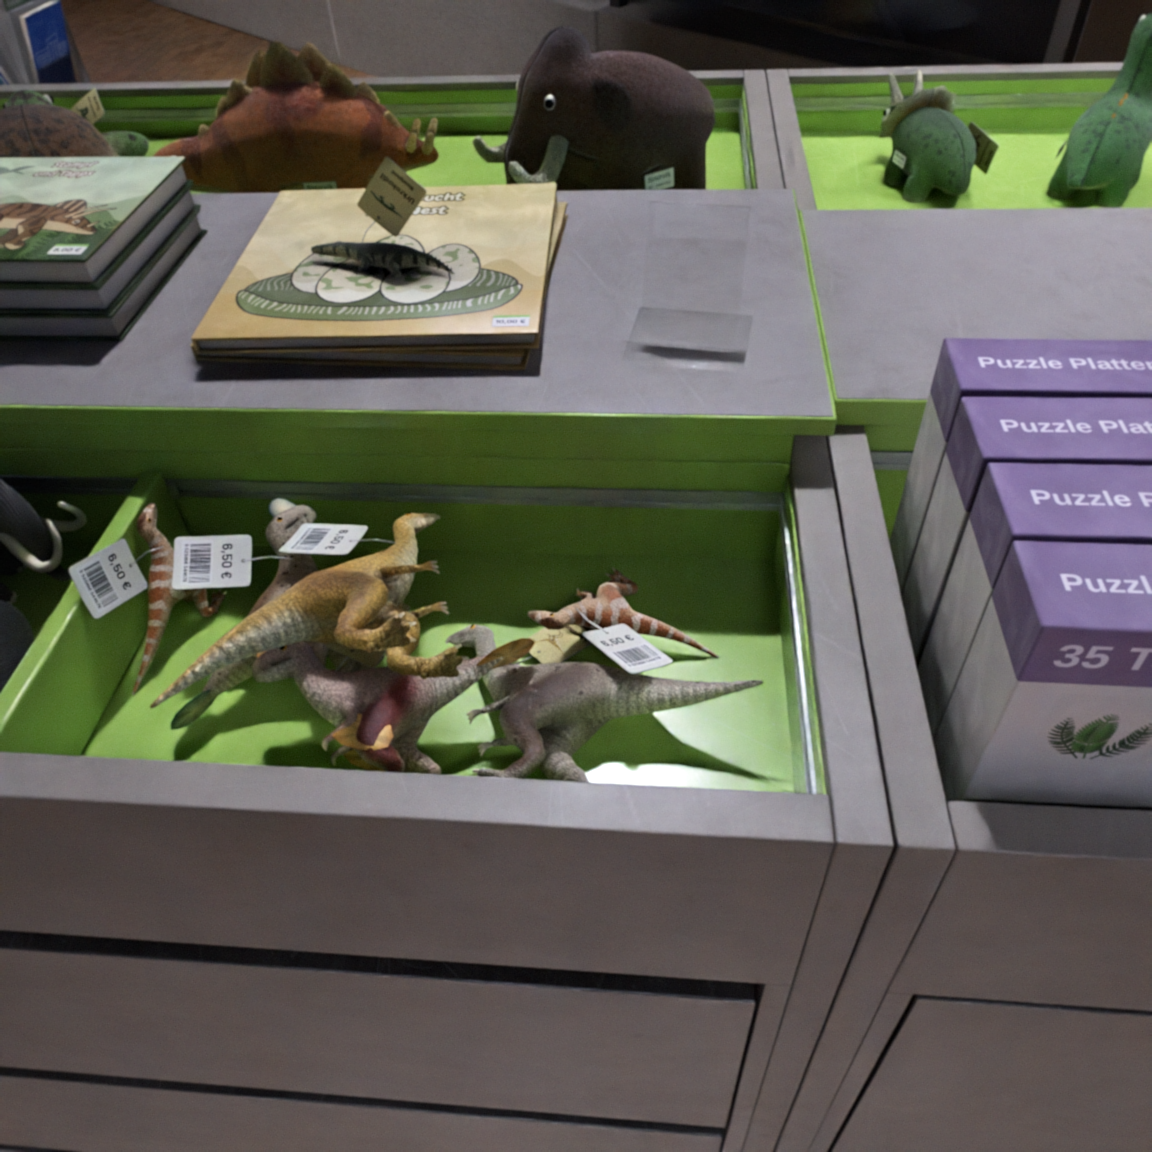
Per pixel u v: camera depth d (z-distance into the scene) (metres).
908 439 0.551
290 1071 0.629
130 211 0.588
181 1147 0.814
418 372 0.542
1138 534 0.335
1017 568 0.331
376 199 0.566
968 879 0.370
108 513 0.597
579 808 0.375
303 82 0.812
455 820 0.374
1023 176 0.896
